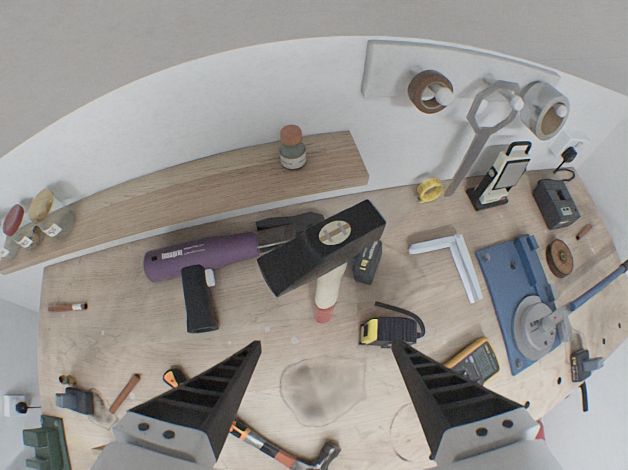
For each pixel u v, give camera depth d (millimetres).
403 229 564
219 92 312
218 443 81
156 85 270
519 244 514
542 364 424
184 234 564
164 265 465
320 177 385
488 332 467
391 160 524
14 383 551
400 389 433
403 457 376
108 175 371
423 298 503
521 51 254
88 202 381
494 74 317
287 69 306
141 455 52
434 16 187
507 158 447
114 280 519
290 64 300
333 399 430
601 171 581
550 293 457
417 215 578
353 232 208
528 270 492
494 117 437
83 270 527
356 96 368
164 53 199
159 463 51
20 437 473
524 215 581
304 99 357
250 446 391
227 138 390
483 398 82
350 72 326
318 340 475
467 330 472
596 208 601
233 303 503
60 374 413
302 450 390
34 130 217
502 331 459
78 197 383
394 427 403
